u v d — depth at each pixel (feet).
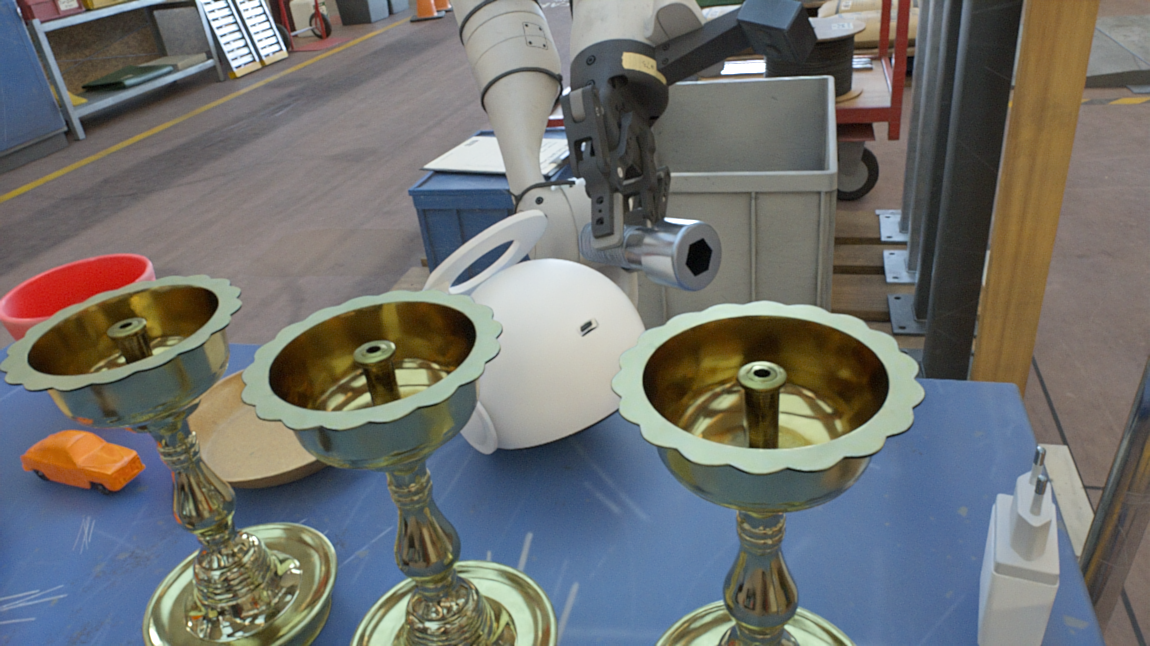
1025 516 1.076
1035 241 3.365
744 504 0.775
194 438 1.189
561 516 1.525
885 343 0.852
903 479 1.507
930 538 1.374
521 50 2.646
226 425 1.897
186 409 1.128
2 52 11.800
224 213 9.207
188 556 1.422
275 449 1.794
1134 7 13.287
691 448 0.738
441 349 1.069
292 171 10.350
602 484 1.591
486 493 1.606
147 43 16.312
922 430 1.622
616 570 1.393
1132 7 13.302
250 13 17.336
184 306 1.209
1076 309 5.449
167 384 1.037
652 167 1.969
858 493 1.488
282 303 6.940
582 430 1.552
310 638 1.320
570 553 1.440
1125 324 5.225
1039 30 2.978
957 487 1.472
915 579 1.302
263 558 1.307
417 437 0.895
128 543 1.592
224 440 1.844
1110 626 3.314
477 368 0.896
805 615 1.173
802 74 7.155
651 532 1.462
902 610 1.253
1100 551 1.655
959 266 3.760
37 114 12.393
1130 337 5.092
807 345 0.922
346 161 10.462
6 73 11.875
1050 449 4.278
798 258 4.260
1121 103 9.070
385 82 14.560
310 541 1.433
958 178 3.562
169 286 1.201
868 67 8.073
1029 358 3.628
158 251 8.385
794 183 4.038
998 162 3.491
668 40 1.931
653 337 0.916
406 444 0.893
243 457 1.779
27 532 1.655
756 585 0.938
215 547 1.260
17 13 11.997
